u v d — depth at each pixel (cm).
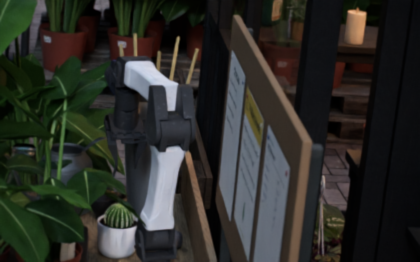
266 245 179.8
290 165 165.3
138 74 246.4
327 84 251.6
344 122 625.1
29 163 255.7
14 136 224.8
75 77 233.5
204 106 460.3
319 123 254.3
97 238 273.3
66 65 240.0
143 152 282.2
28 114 229.8
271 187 178.2
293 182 162.3
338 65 621.1
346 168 588.7
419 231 263.7
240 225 208.1
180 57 664.0
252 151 198.9
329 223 381.3
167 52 672.9
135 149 266.5
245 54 215.5
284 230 167.1
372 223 264.3
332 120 623.5
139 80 246.1
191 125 235.8
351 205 303.0
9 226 192.4
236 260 212.7
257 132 194.6
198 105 460.2
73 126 332.5
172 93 238.0
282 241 168.2
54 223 210.9
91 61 637.0
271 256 174.9
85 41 611.7
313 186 162.6
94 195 224.0
